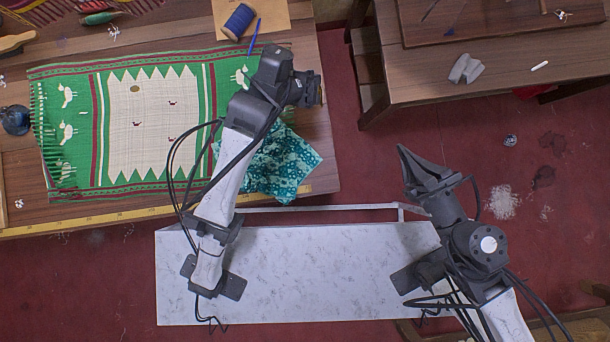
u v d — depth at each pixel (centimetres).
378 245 92.4
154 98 97.1
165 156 96.3
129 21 98.1
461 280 50.6
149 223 175.2
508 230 174.7
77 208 95.8
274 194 95.3
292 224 175.1
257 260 92.3
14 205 95.9
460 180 48.6
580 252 174.1
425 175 50.0
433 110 177.4
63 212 95.8
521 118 177.2
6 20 98.2
